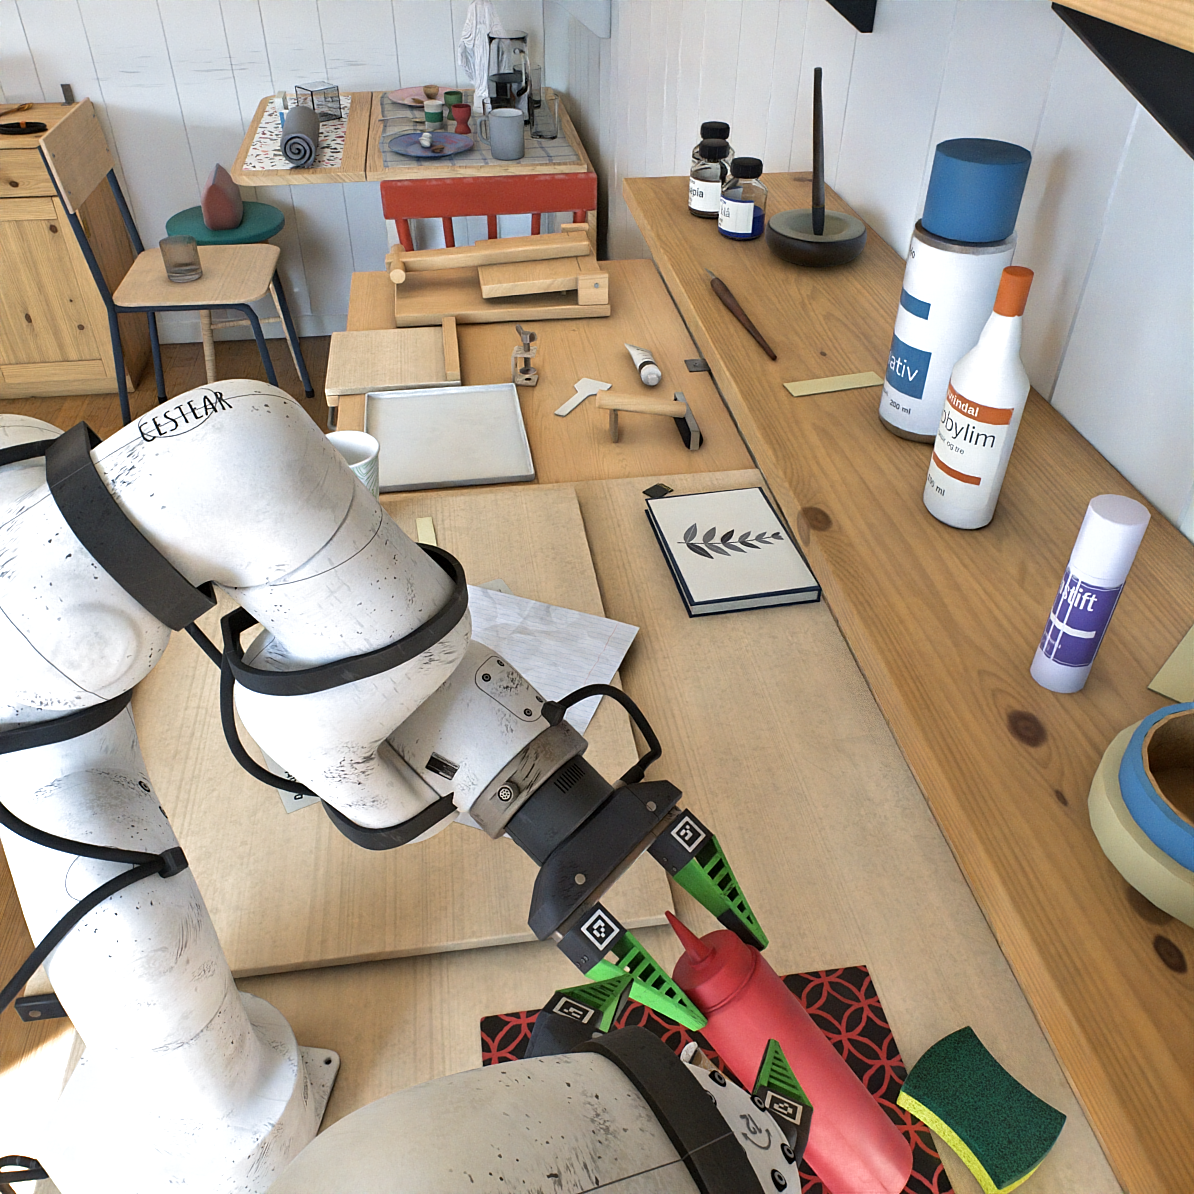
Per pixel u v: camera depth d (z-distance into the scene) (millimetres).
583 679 1016
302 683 486
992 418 543
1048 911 392
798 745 977
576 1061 279
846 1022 760
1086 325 666
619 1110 266
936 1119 691
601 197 2621
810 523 593
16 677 400
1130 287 620
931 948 810
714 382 1636
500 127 2364
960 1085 697
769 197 1045
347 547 457
